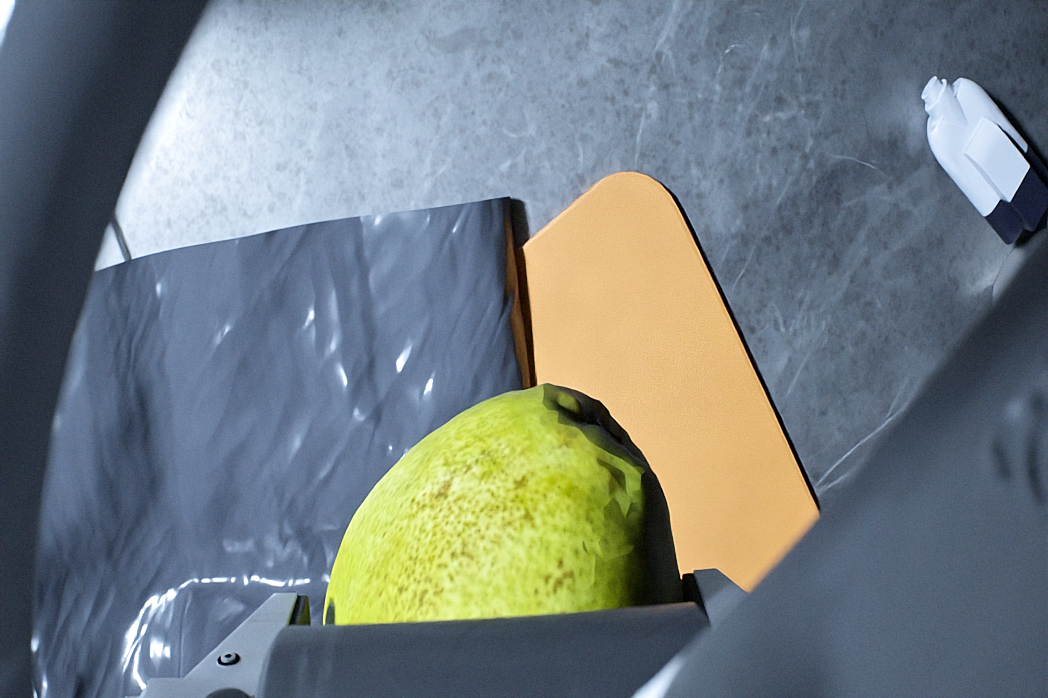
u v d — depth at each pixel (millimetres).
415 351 476
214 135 481
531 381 492
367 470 482
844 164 475
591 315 486
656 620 103
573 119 476
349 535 186
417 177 482
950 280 482
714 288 482
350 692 96
